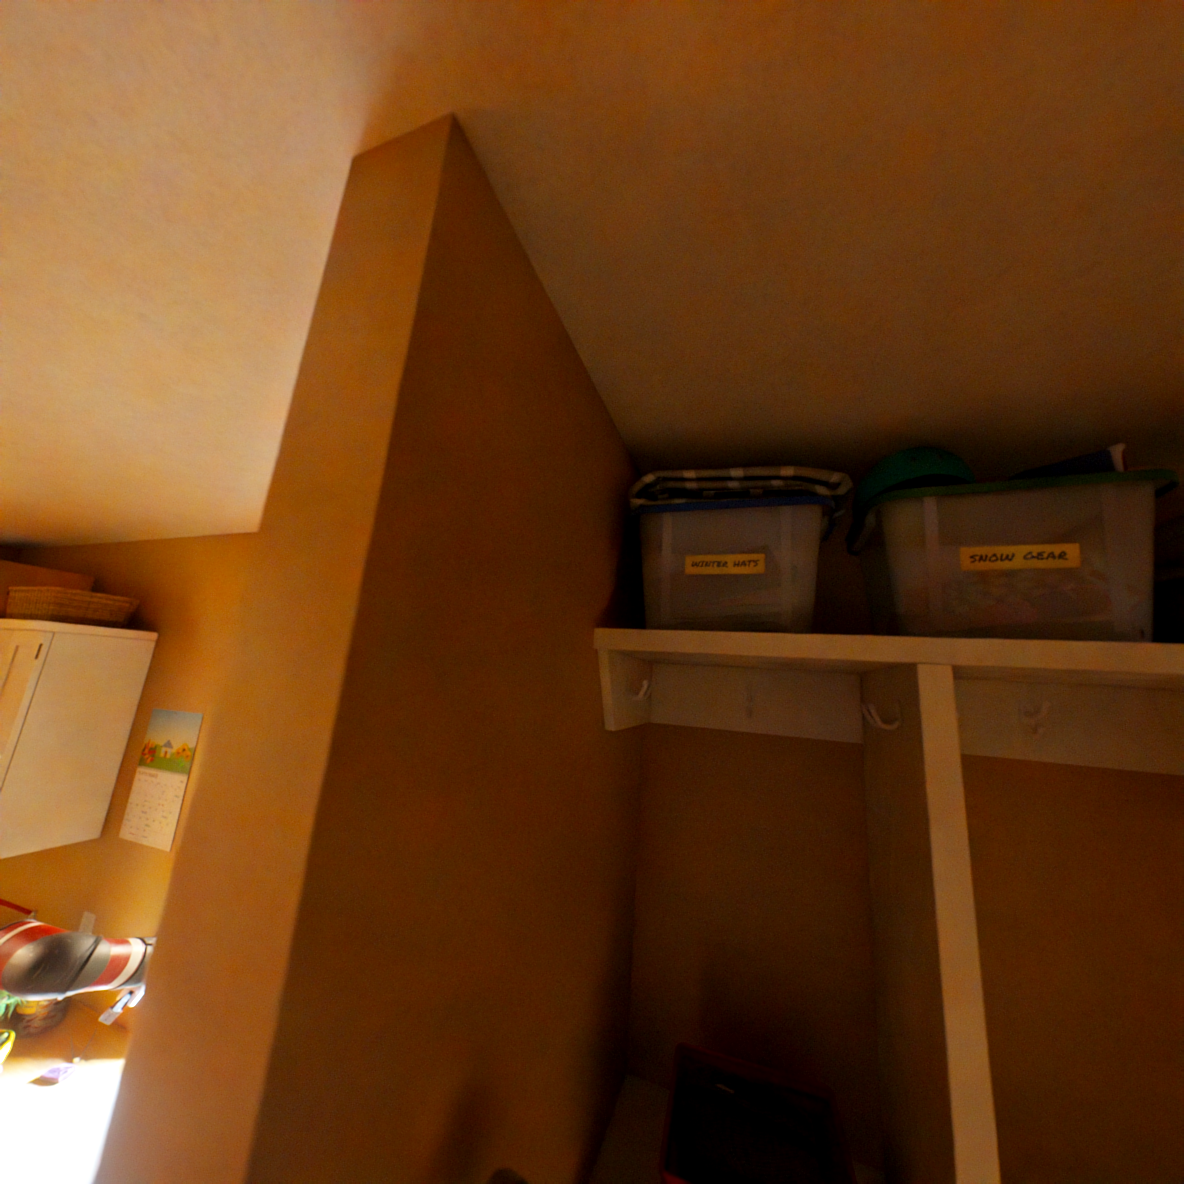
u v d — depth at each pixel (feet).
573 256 1.679
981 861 2.603
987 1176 1.465
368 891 0.993
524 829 1.662
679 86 1.185
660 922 3.092
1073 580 1.936
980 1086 1.516
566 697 2.031
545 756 1.828
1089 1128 2.239
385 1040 1.038
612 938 2.679
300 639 0.997
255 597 1.081
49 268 1.904
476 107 1.260
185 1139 0.806
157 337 2.273
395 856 1.067
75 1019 4.535
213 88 1.261
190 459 3.664
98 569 6.667
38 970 2.777
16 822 4.672
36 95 1.307
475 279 1.374
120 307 2.092
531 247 1.656
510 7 1.067
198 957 0.890
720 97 1.201
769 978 2.815
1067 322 1.805
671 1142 2.015
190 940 0.907
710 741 3.249
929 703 1.807
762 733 3.091
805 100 1.195
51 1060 4.068
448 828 1.251
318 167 1.441
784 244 1.577
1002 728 2.660
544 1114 1.817
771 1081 2.345
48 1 1.114
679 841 3.167
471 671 1.353
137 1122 0.850
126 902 4.884
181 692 5.377
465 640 1.325
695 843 3.130
